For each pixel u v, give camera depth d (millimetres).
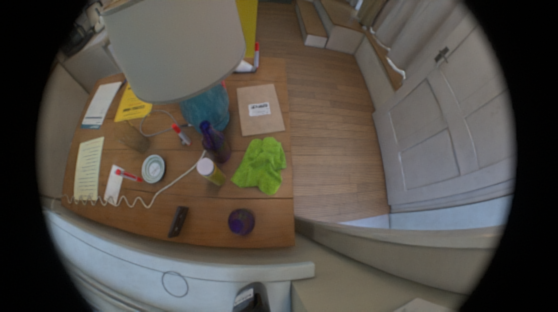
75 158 424
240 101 594
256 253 481
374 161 1430
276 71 670
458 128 624
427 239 141
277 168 520
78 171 411
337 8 1721
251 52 1156
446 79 671
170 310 206
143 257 239
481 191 452
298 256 437
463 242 86
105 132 492
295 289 231
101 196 410
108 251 220
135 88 213
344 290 202
